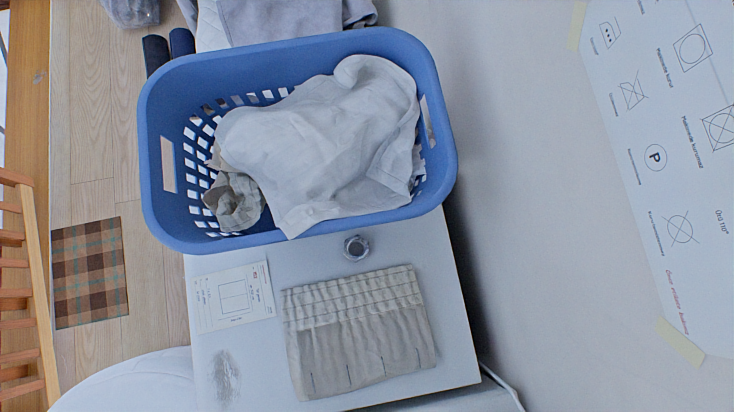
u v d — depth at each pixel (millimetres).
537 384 562
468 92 636
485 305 745
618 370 366
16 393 1192
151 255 1532
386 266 699
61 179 1591
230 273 690
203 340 665
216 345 664
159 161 527
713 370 260
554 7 367
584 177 369
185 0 1310
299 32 1063
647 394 330
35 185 1577
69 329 1464
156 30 1750
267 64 569
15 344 1442
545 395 541
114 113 1659
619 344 358
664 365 305
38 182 1580
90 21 1755
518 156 499
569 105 372
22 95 1663
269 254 700
